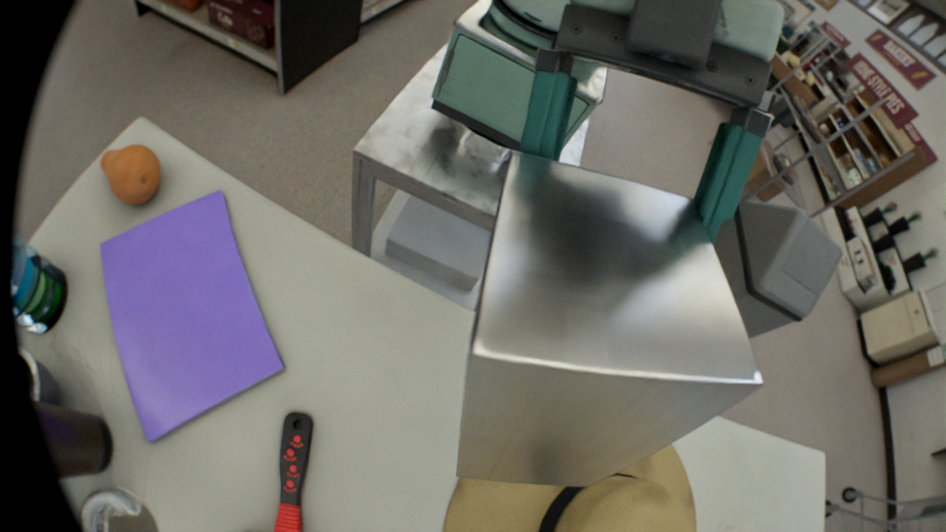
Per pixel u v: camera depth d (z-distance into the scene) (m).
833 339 2.687
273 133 1.047
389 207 1.047
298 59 1.079
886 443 2.607
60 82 0.487
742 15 0.118
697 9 0.105
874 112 4.398
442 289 1.017
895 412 2.684
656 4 0.108
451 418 0.354
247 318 0.274
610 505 0.295
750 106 0.142
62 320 0.146
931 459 2.079
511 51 0.466
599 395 0.107
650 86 2.781
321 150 1.132
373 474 0.288
